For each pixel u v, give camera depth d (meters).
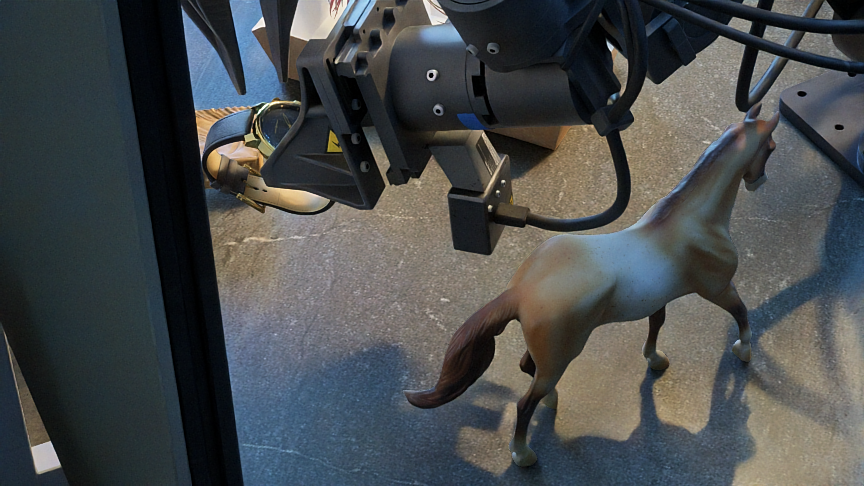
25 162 0.968
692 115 1.434
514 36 1.087
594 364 1.269
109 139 0.738
